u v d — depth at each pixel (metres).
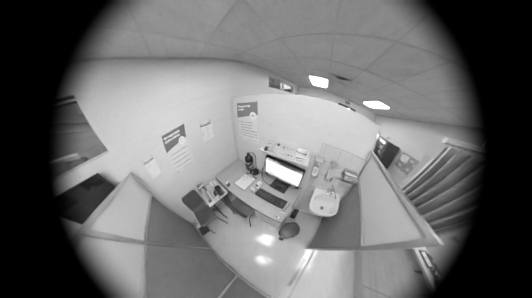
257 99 1.040
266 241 0.915
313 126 0.829
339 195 0.857
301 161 0.887
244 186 1.280
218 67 0.721
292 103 0.843
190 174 0.951
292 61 0.966
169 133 0.526
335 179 0.871
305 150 0.948
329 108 0.640
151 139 0.263
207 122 1.065
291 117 0.925
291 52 0.623
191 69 0.385
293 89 3.339
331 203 0.874
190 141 0.890
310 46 0.347
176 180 0.686
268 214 0.897
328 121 0.708
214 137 1.260
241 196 1.123
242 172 1.547
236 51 0.550
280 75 2.118
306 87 3.448
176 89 0.377
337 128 0.673
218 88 0.970
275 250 0.710
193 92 0.644
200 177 1.139
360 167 0.578
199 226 0.831
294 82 2.879
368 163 0.442
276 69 1.572
